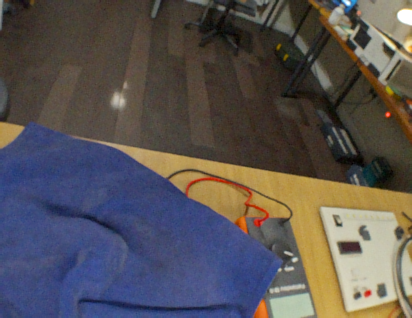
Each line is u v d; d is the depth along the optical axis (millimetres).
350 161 2165
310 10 3305
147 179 386
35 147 355
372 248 434
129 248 319
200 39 2685
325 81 2895
